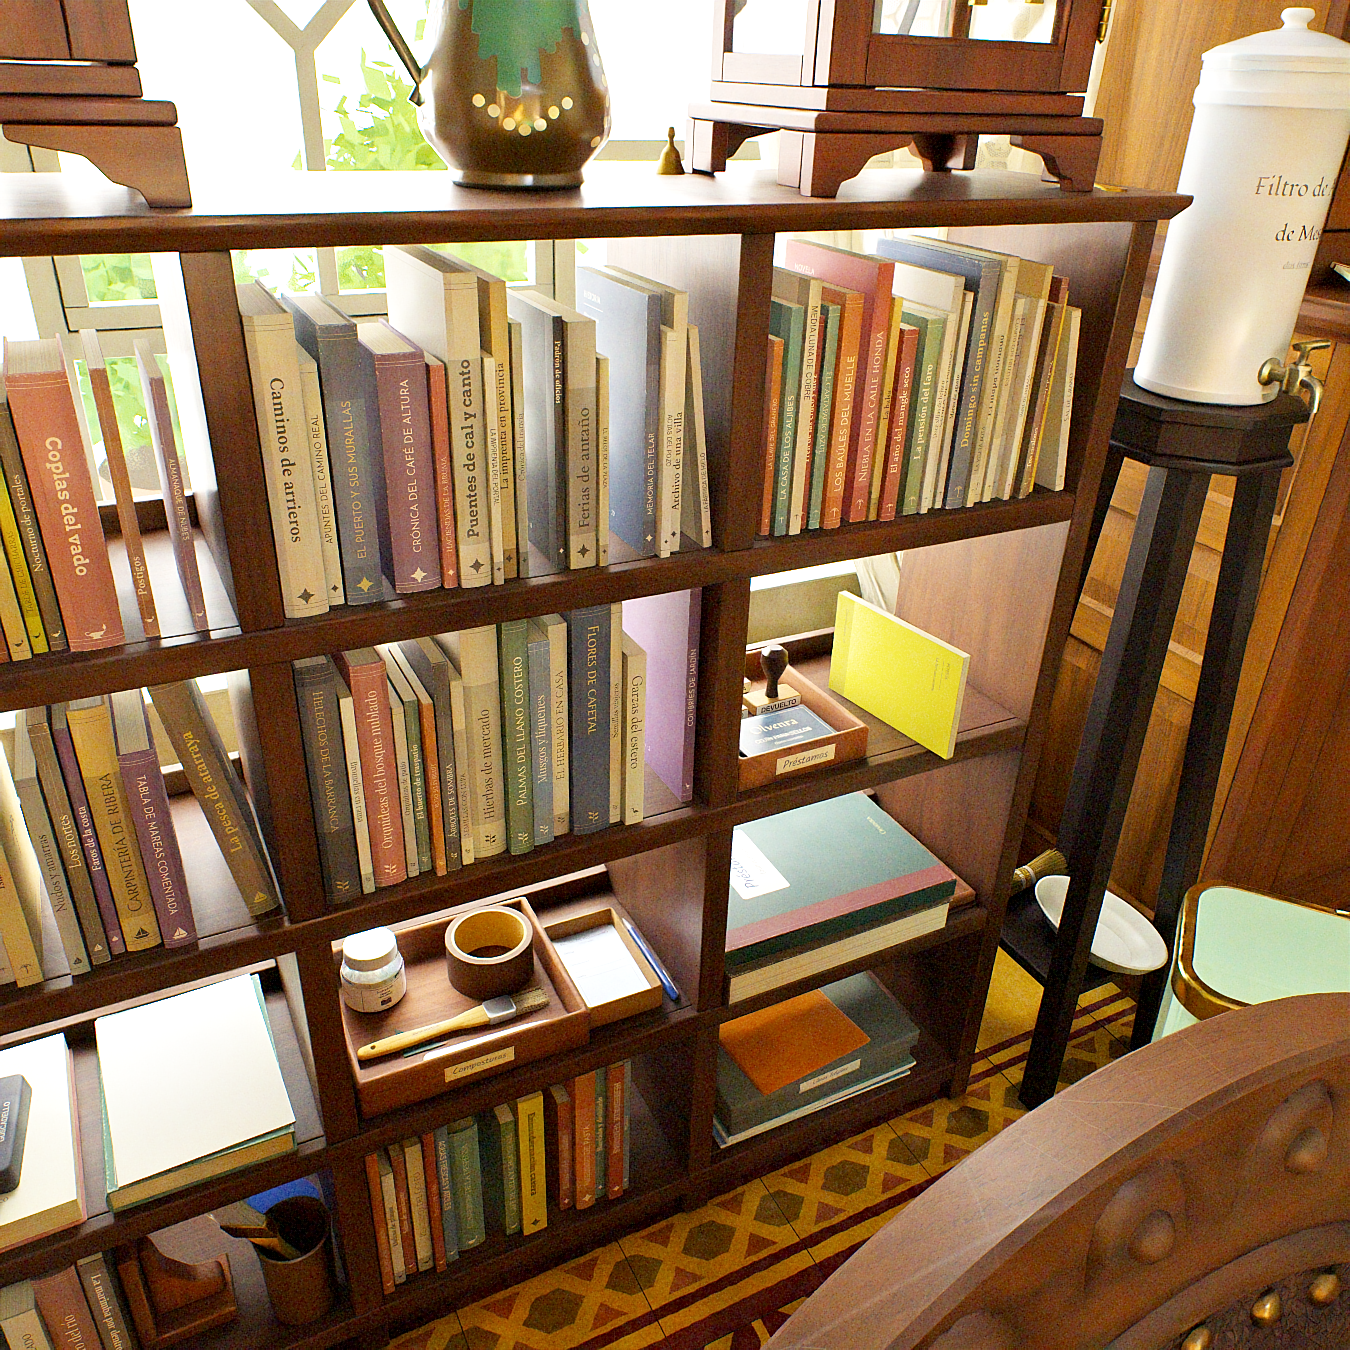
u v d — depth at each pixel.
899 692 1.208
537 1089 1.141
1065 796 1.774
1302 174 1.046
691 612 0.998
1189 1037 0.316
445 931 1.264
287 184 0.814
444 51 0.783
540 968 1.252
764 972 1.222
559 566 0.915
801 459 0.968
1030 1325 0.285
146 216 0.641
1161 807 1.605
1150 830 1.632
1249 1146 0.307
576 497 0.888
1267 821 1.519
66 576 0.738
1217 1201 0.308
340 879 0.936
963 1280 0.267
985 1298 0.270
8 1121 0.997
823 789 1.141
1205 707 1.355
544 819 1.016
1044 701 1.243
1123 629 1.441
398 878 0.971
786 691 1.247
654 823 1.061
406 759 0.925
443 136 0.806
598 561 0.923
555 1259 1.308
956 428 1.039
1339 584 1.343
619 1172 1.286
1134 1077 0.303
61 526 0.723
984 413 1.037
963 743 1.212
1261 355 1.126
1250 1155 0.311
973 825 1.369
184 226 0.651
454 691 0.914
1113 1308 0.300
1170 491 1.184
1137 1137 0.285
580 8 0.793
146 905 0.876
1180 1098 0.294
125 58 0.642
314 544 0.803
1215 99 1.055
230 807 0.875
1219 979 1.039
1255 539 1.249
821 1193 1.398
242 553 0.769
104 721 0.798
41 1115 1.032
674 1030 1.200
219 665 0.794
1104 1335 0.302
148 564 0.894
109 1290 1.031
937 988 1.504
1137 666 1.254
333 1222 1.206
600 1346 1.222
